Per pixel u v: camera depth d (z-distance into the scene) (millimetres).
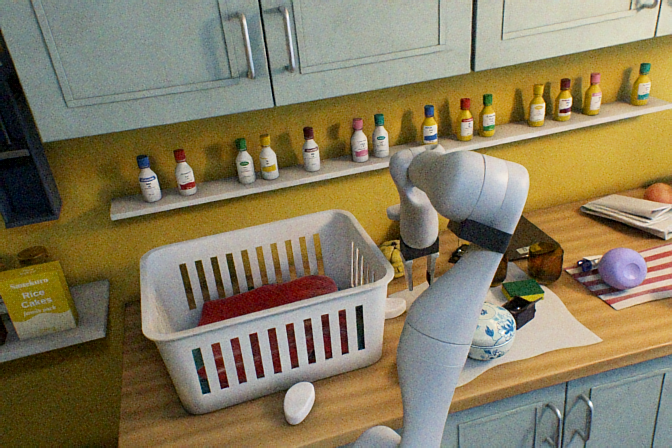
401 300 1438
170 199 1430
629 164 1867
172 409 1237
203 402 1197
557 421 1286
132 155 1433
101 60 1032
